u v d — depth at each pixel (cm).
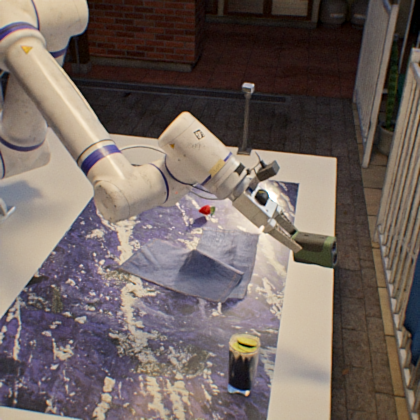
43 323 160.9
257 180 129.7
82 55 585.5
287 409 138.6
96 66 616.3
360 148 463.8
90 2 586.5
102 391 141.4
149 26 589.8
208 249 192.5
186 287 175.1
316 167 246.9
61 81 138.4
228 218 210.0
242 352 134.0
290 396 141.9
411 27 762.3
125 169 130.7
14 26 140.5
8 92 177.0
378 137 453.4
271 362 151.0
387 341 279.3
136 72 604.7
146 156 250.8
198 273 179.2
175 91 560.5
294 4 757.4
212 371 147.8
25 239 195.0
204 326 161.6
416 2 748.7
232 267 180.5
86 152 131.6
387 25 386.8
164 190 133.8
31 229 200.2
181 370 147.8
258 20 779.3
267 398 141.1
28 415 135.2
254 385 144.4
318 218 212.0
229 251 191.2
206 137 128.5
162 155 252.1
